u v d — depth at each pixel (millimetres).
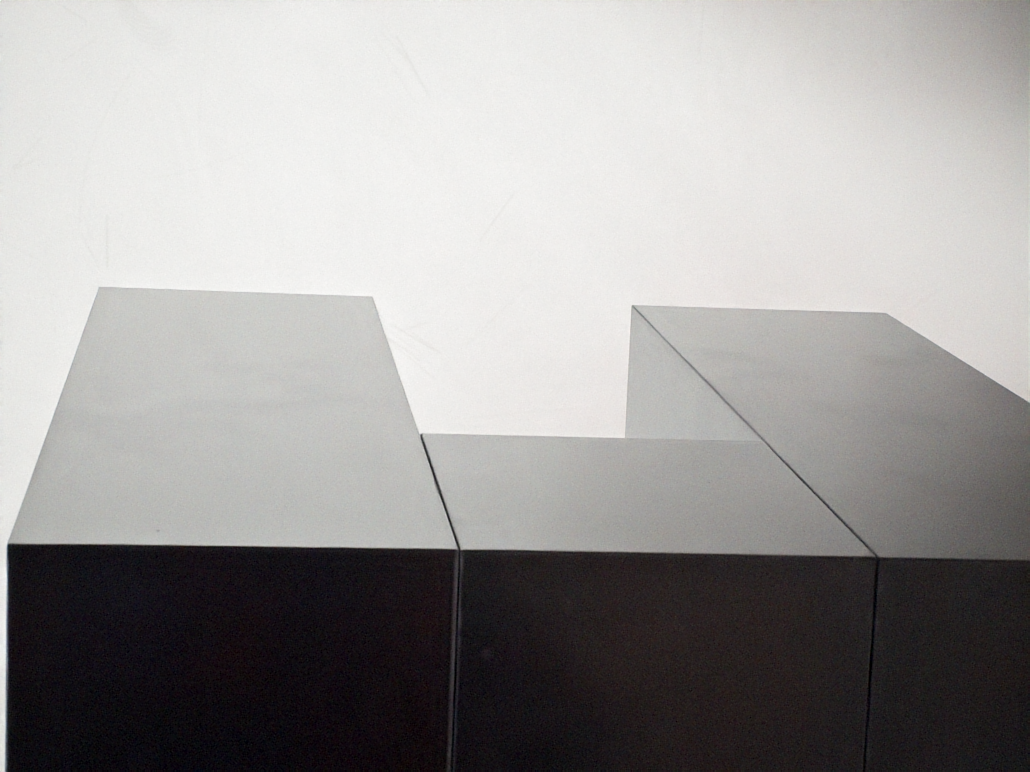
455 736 115
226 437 134
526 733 115
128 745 113
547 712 115
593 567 114
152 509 117
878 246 294
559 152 297
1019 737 119
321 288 337
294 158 314
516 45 284
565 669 115
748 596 116
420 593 113
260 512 118
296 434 136
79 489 120
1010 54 262
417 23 286
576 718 116
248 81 304
